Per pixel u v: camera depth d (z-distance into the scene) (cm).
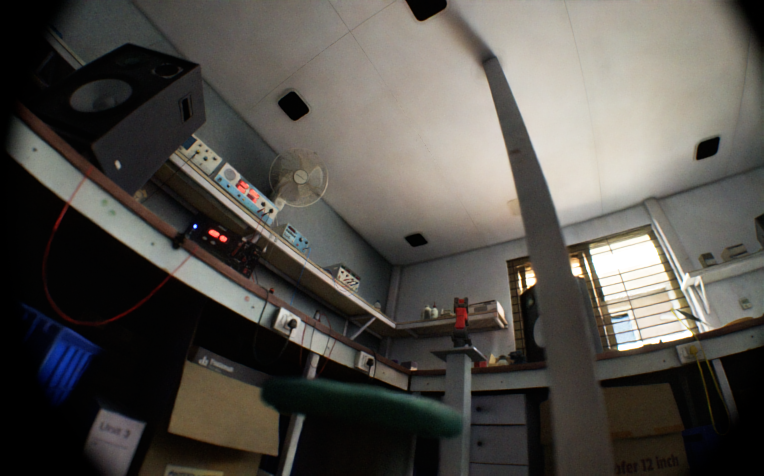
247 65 187.3
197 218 113.5
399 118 208.4
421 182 252.3
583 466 38.3
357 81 190.4
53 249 98.1
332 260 271.7
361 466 41.6
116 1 141.2
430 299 304.5
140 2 152.2
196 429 69.0
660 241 205.8
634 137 188.3
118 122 73.8
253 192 173.5
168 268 79.3
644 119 176.4
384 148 230.2
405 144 224.9
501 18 148.9
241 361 167.4
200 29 168.1
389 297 329.6
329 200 284.6
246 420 84.9
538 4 139.5
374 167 246.2
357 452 42.9
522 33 153.1
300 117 215.9
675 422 79.5
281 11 158.5
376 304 274.8
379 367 152.2
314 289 230.6
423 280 326.7
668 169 202.0
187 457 69.5
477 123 203.0
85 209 62.1
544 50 157.9
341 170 253.2
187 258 84.1
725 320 143.8
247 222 164.8
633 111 174.1
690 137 177.3
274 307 109.5
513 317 245.9
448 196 260.7
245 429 82.0
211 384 83.9
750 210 168.2
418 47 168.7
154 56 101.1
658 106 167.0
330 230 281.5
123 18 145.4
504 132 111.7
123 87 86.1
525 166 93.5
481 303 247.6
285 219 236.5
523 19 147.1
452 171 238.9
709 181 201.4
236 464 80.1
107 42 135.3
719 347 92.6
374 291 313.8
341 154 239.9
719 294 155.1
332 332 130.3
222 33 170.2
